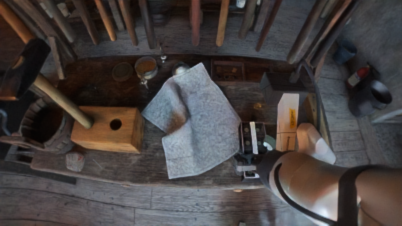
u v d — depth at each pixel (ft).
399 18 4.279
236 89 2.145
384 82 4.641
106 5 5.889
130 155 1.784
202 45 6.164
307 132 0.783
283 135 0.869
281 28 6.800
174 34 6.377
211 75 2.140
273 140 1.714
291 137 0.875
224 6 1.291
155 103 2.023
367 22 5.143
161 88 2.097
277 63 2.343
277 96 0.862
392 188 0.293
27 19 5.504
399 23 4.275
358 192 0.361
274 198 4.144
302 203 0.561
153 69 2.089
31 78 0.816
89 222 3.716
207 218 3.944
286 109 0.857
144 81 1.860
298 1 7.969
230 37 6.383
